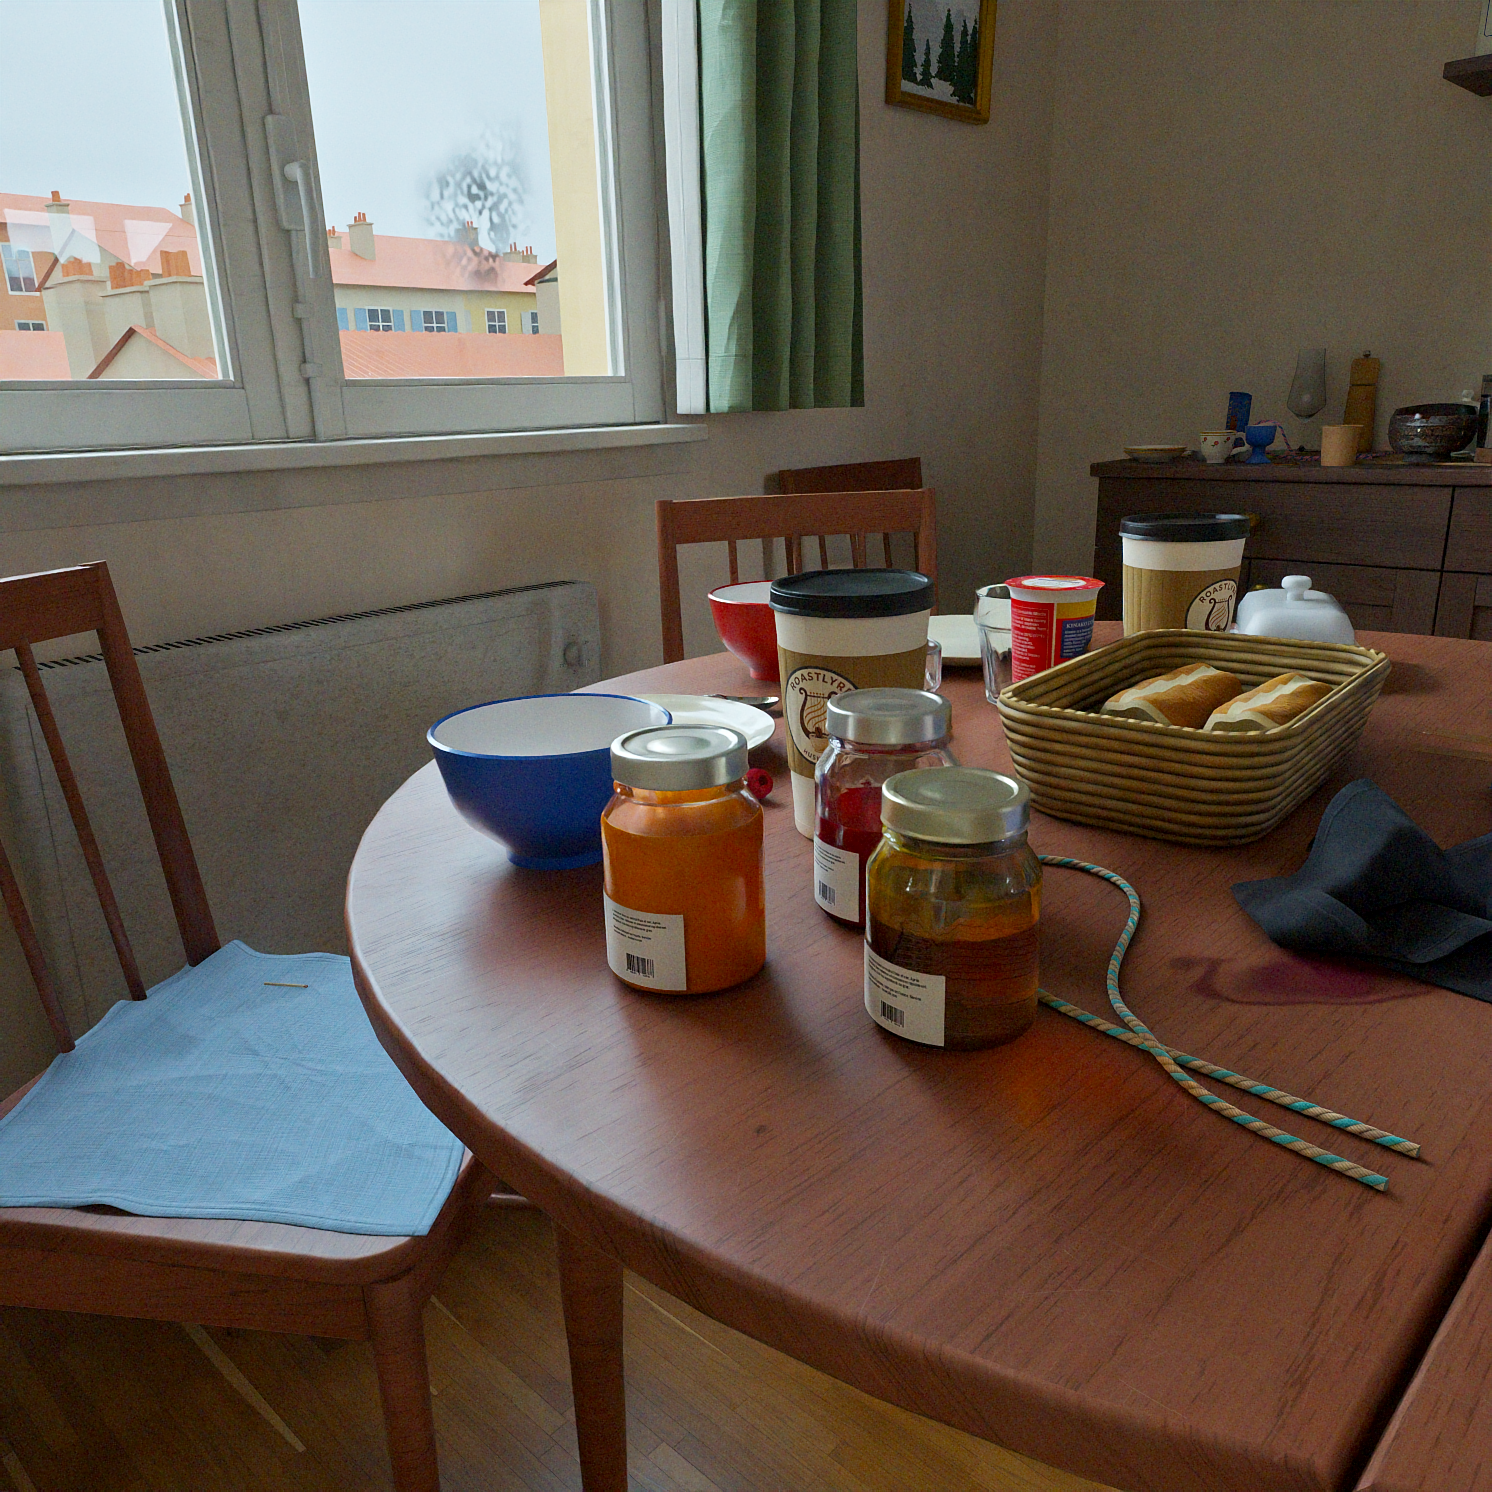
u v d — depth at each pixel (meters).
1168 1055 0.456
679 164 1.765
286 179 1.422
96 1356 1.344
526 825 0.629
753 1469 1.177
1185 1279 0.354
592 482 1.879
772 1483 1.162
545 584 1.788
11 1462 1.218
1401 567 1.943
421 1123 0.941
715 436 2.052
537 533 1.820
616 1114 0.439
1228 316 2.453
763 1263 0.364
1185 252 2.484
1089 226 2.607
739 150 1.704
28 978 1.414
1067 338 2.696
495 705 0.720
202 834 1.436
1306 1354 0.327
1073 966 0.541
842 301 1.945
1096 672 0.828
